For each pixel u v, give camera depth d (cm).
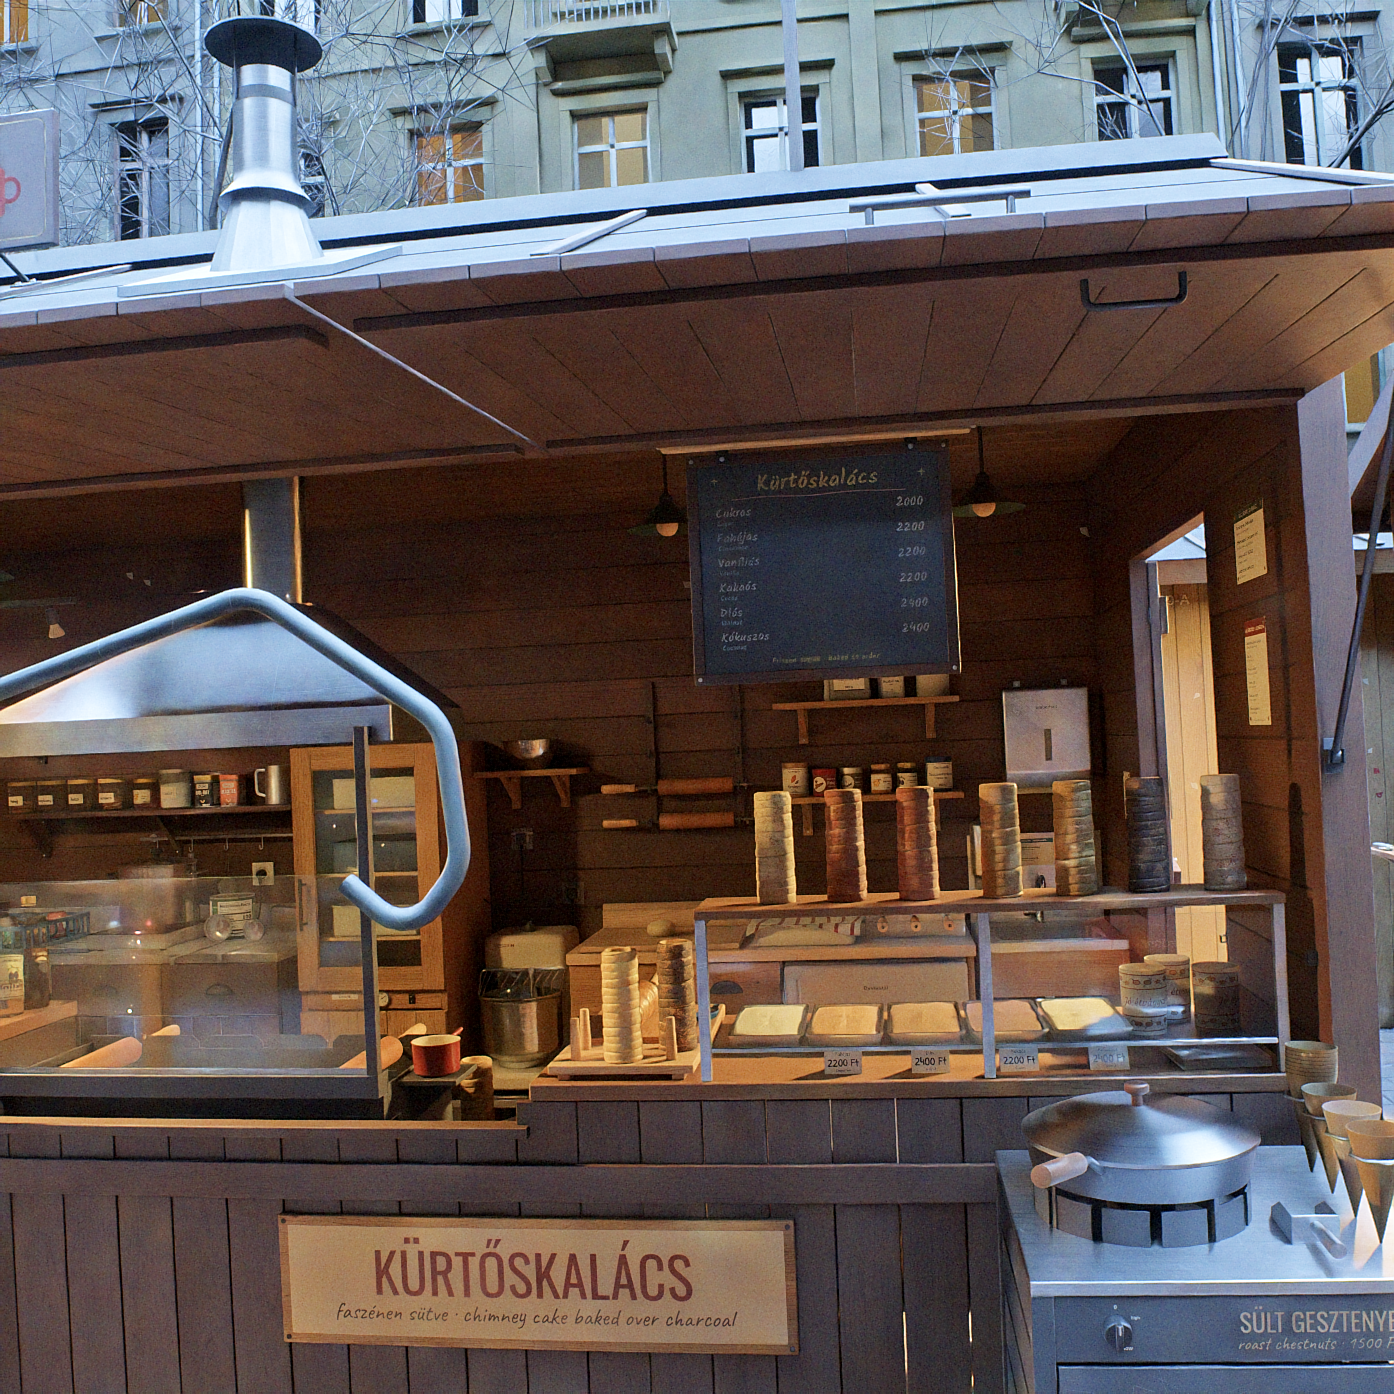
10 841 504.7
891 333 163.6
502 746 479.3
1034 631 455.2
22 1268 261.8
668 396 196.4
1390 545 600.7
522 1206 248.3
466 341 156.6
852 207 131.9
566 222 361.4
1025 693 442.1
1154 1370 170.7
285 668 271.1
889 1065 250.8
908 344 170.1
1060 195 284.3
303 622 47.0
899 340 167.6
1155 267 133.3
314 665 270.5
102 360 148.6
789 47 360.1
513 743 456.4
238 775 479.0
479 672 481.2
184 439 209.0
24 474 233.1
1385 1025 621.5
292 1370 254.2
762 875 251.4
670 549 473.0
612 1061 249.3
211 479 241.8
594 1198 245.0
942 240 126.6
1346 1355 167.7
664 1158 244.9
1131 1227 182.8
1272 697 252.4
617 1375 245.2
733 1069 253.2
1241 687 273.8
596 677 475.3
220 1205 256.4
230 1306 255.6
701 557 255.8
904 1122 239.2
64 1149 261.2
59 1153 261.3
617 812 473.0
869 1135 240.1
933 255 131.3
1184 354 183.7
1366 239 129.8
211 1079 261.8
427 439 222.0
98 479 240.9
